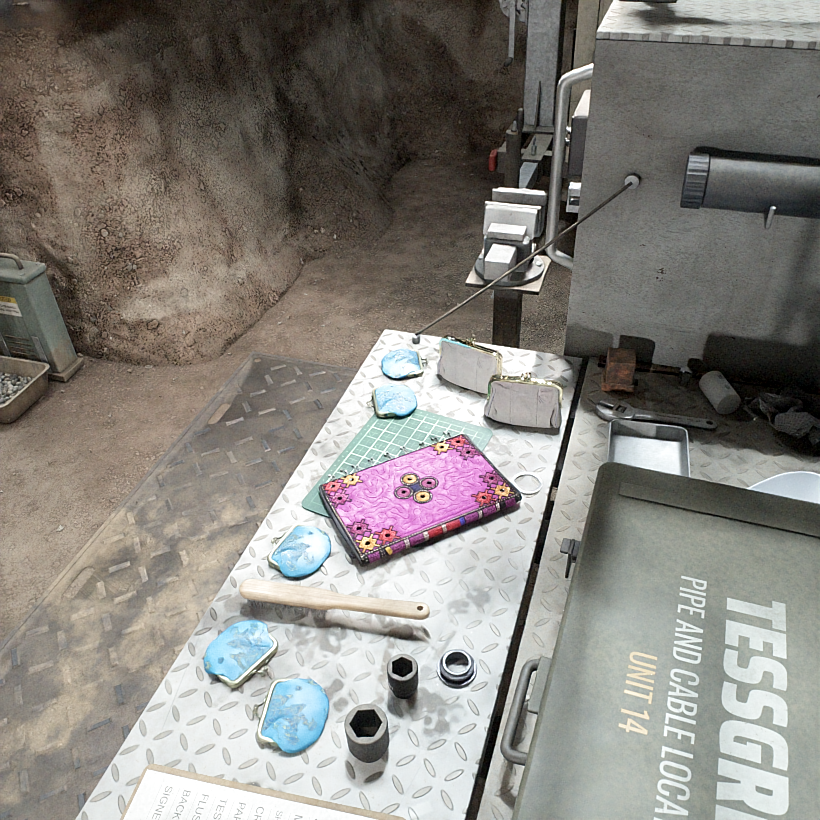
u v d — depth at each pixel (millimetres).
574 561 947
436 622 1014
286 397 2815
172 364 3019
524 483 1216
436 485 1191
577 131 1304
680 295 1350
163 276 2963
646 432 1282
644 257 1328
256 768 865
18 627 2038
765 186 1111
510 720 838
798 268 1252
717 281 1312
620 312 1409
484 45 4814
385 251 3733
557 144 1294
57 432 2711
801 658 781
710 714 737
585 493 1193
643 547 909
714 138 1170
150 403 2828
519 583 1060
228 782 850
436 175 4490
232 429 2680
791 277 1265
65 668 1933
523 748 871
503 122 4823
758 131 1143
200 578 2155
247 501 2389
